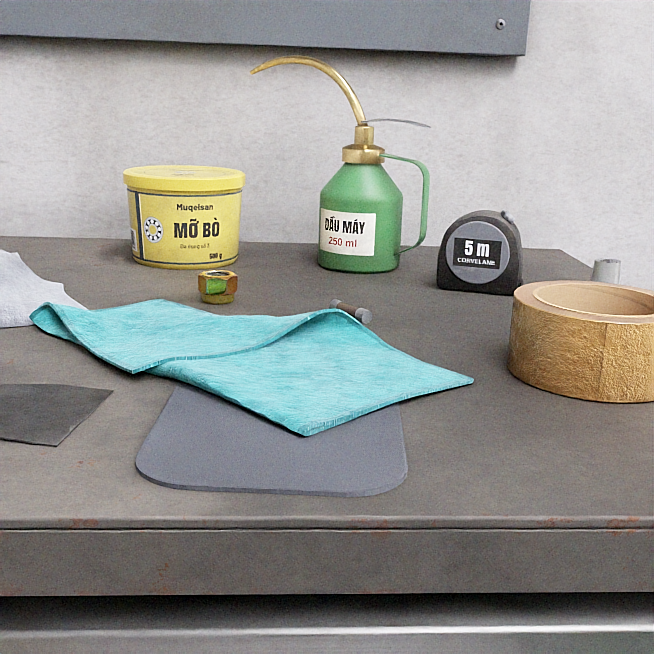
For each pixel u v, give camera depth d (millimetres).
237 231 796
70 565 341
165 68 876
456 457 401
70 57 867
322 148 910
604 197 945
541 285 545
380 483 367
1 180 897
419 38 862
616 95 914
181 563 344
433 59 891
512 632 357
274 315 630
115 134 891
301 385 468
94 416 433
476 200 937
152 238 761
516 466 394
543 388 493
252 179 914
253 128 899
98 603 363
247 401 436
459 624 358
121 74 875
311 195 923
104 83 876
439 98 903
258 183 916
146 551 341
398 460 390
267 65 800
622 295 544
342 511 347
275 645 350
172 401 450
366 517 344
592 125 922
